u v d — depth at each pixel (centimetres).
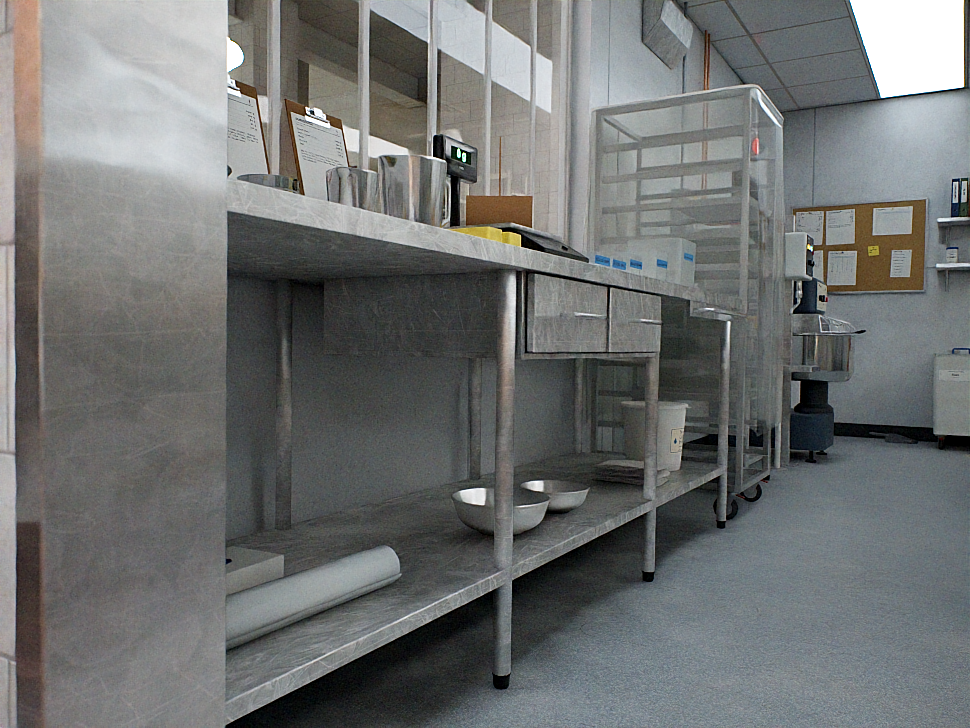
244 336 193.2
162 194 64.0
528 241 192.7
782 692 165.0
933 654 186.8
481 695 161.6
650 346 227.3
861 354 652.5
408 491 252.4
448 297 174.4
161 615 65.0
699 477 283.3
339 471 224.1
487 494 207.3
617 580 242.7
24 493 57.3
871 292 646.4
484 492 207.2
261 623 120.6
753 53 546.7
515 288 162.7
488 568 163.8
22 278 56.9
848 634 199.2
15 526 59.5
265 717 150.9
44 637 56.8
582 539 196.1
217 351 69.2
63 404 57.5
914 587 239.7
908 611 217.5
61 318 57.2
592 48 364.8
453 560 169.5
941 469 480.8
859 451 561.2
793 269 474.5
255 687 105.8
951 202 596.0
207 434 68.5
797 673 174.8
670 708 157.0
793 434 505.3
